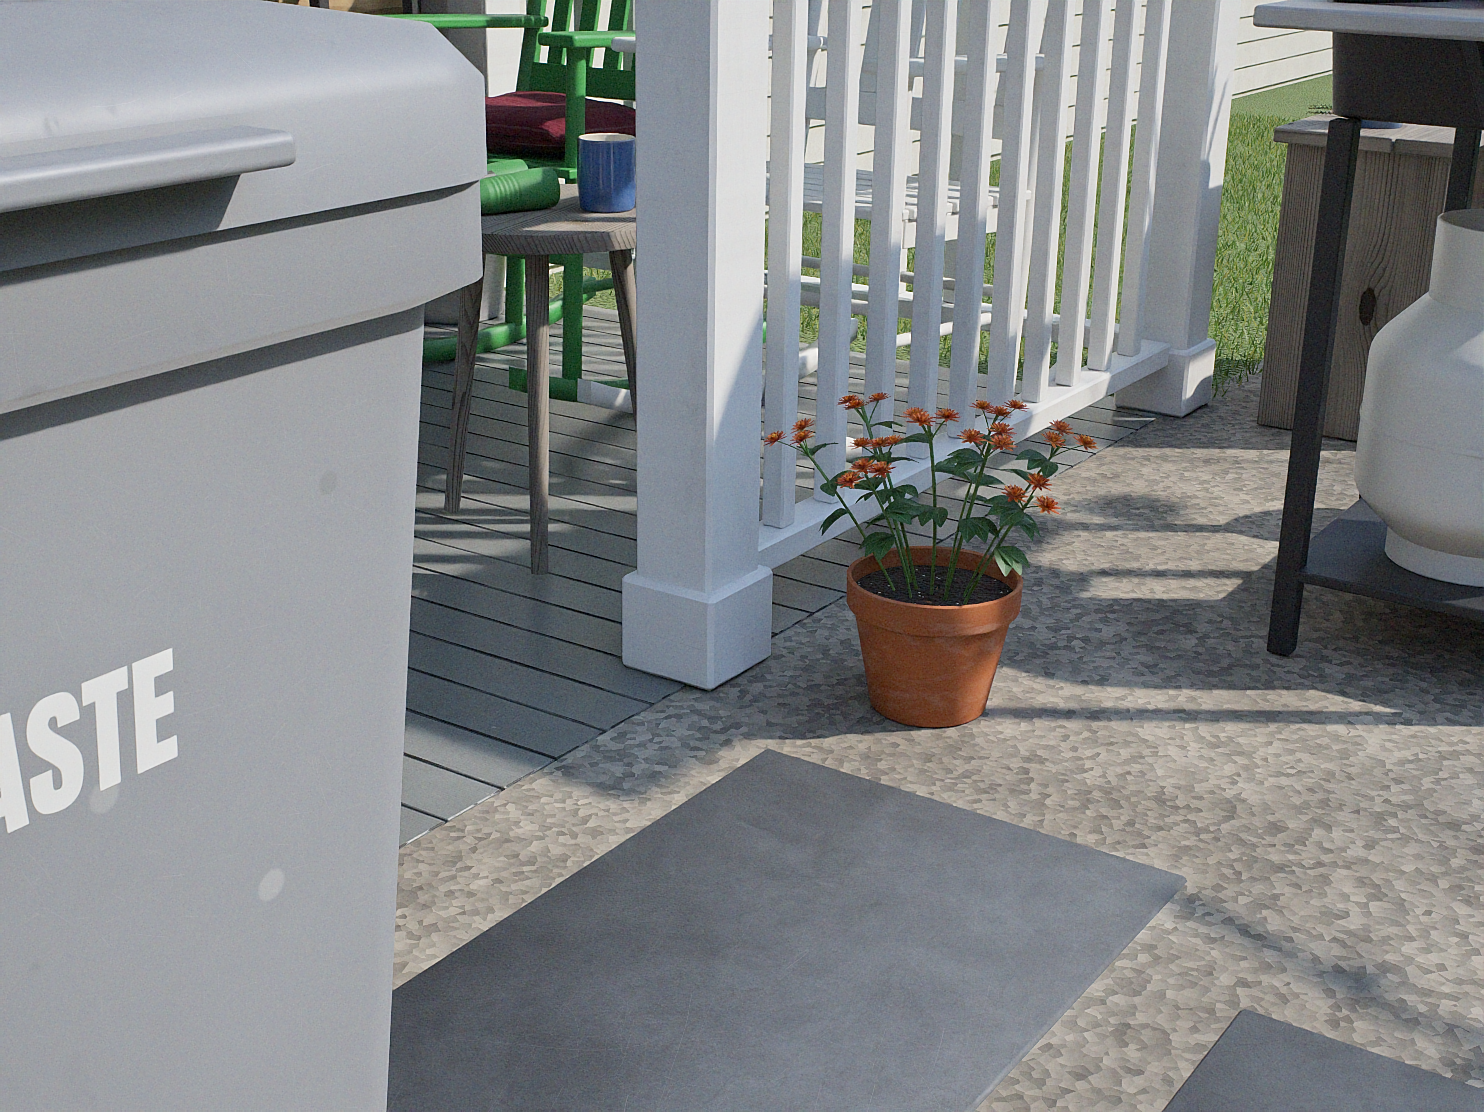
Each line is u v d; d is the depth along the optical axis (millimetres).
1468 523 2271
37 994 715
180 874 761
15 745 674
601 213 2587
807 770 2099
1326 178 2230
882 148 2500
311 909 835
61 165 574
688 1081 1567
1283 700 2303
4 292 601
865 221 5187
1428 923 1825
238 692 760
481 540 2784
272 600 761
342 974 866
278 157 641
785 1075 1577
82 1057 744
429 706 2247
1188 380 3420
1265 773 2119
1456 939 1799
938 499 2991
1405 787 2092
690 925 1794
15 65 603
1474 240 2236
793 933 1783
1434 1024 1667
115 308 637
